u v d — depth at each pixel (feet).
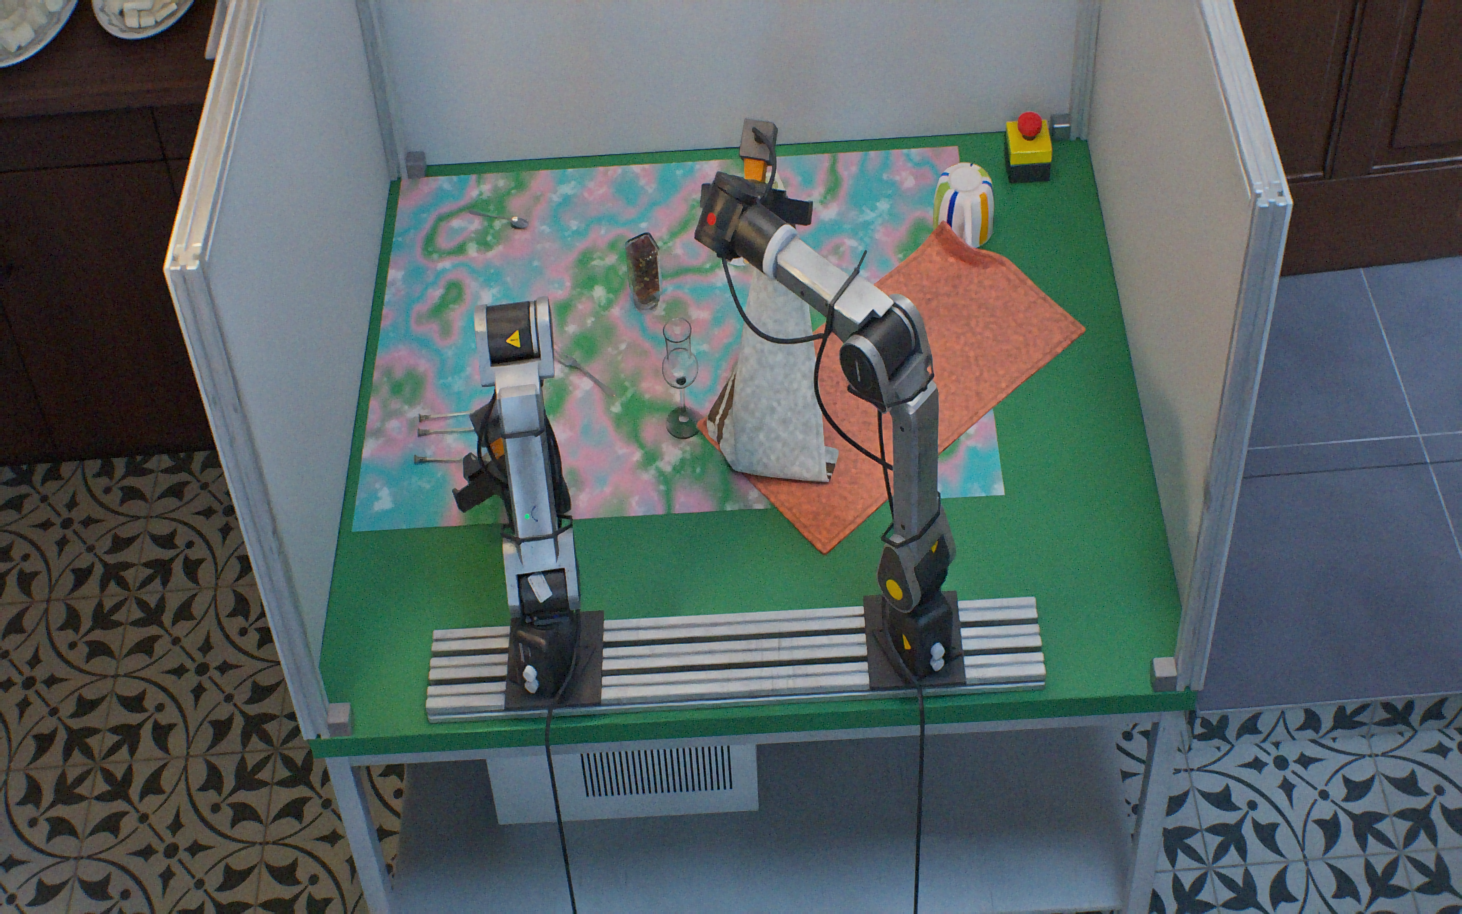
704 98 9.879
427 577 8.363
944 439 8.712
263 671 11.094
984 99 9.931
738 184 7.296
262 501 6.963
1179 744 10.506
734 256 7.318
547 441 7.397
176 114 10.296
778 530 8.440
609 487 8.637
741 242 7.206
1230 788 10.318
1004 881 9.159
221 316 6.839
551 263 9.581
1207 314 7.401
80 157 10.440
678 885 9.224
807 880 9.210
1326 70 11.327
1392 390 11.676
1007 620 7.965
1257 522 11.080
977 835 9.322
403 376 9.133
